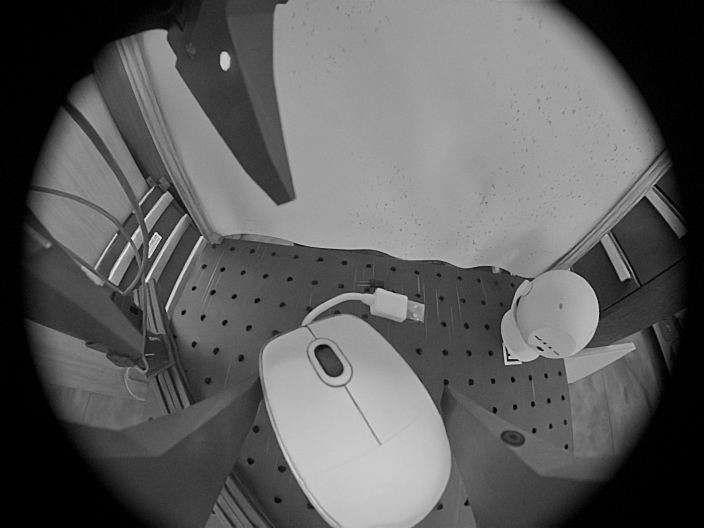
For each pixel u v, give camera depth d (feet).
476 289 1.480
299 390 0.245
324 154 0.991
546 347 0.950
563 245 1.217
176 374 0.914
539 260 1.390
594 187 0.828
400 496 0.174
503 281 1.538
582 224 1.033
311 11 0.480
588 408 2.975
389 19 0.484
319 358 0.283
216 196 1.262
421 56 0.595
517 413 1.004
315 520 0.673
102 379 1.721
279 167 0.187
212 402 0.189
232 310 1.260
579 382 3.351
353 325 0.340
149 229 2.316
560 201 1.005
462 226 1.296
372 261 1.540
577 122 0.597
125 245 1.994
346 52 0.605
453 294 1.444
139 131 1.848
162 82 0.617
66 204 1.226
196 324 1.179
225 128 0.192
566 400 1.017
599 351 2.080
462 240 1.390
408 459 0.199
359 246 1.565
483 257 1.487
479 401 1.059
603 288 1.294
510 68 0.530
